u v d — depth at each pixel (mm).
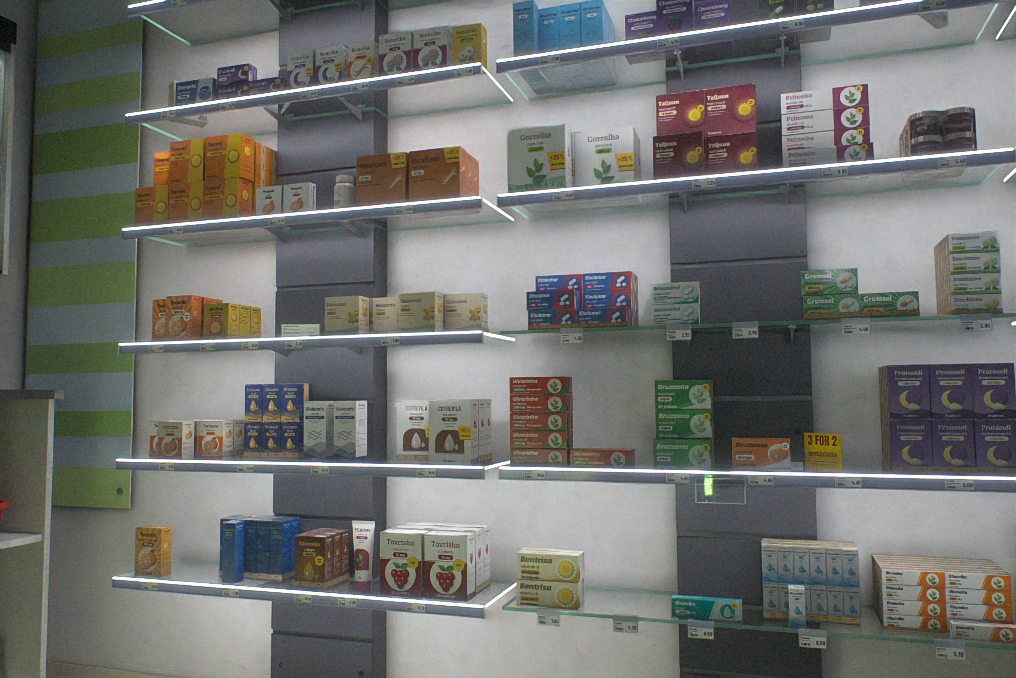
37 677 2095
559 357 2012
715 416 1807
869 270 1801
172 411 2368
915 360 1760
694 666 1785
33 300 2536
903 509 1748
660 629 1891
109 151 2479
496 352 2065
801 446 1746
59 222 2523
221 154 2097
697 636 1631
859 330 1574
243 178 2095
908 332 1768
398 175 1932
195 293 2370
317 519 2112
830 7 1648
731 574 1774
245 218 2033
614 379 1965
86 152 2508
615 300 1808
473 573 1847
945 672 1703
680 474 1656
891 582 1572
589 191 1757
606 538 1945
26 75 2595
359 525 1934
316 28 2205
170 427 2089
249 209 2117
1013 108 1733
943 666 1705
